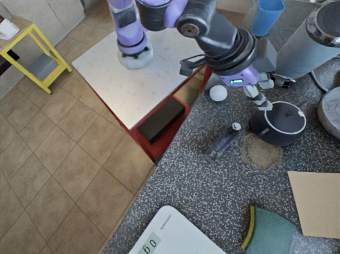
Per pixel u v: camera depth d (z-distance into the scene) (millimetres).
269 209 312
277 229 276
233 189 345
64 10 2221
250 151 372
